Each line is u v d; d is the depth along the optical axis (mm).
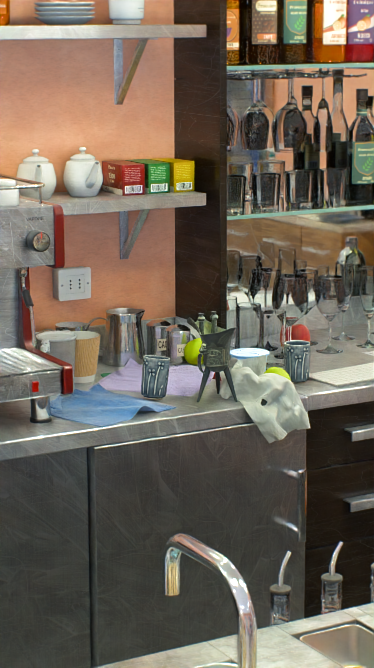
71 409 3409
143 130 3922
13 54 3712
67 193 3803
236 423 3434
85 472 3292
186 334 3855
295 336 3984
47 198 3667
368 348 4033
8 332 3435
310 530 3645
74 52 3790
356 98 4063
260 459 3483
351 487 3684
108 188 3818
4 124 3732
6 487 3205
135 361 3839
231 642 2136
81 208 3629
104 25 3556
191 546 1707
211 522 3446
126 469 3312
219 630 3509
